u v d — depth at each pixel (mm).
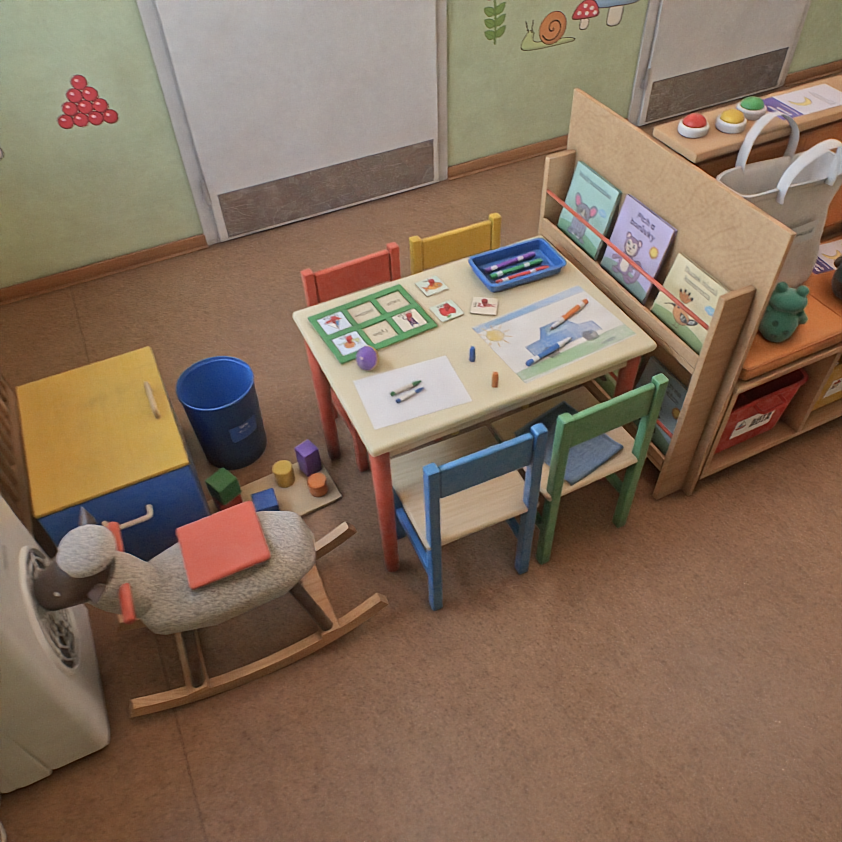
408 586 1769
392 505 1600
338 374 1555
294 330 2427
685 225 1581
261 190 2705
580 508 1908
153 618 1406
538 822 1414
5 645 1170
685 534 1844
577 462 1643
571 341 1602
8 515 1389
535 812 1426
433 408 1479
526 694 1582
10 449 1948
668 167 1568
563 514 1897
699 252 1570
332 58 2499
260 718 1565
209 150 2524
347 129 2695
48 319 2506
